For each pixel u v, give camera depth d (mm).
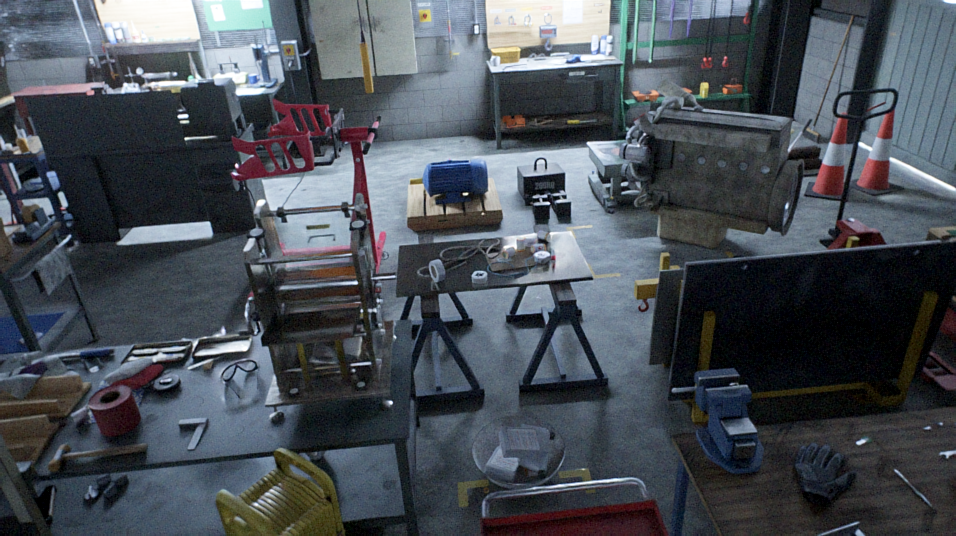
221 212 5642
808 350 3255
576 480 3023
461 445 3260
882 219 5349
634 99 7921
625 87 7930
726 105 8157
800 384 3374
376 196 6345
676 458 3116
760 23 7735
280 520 2027
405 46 7275
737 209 4722
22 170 7101
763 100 8154
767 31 7786
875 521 1744
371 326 2504
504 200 6101
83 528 2683
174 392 2746
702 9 7598
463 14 7372
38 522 2333
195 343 3069
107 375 2804
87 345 4235
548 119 7713
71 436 2534
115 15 6940
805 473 1862
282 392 2566
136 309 4617
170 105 5168
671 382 3278
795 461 1916
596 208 5831
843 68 6900
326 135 4039
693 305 3036
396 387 2703
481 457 3119
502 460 3018
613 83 7894
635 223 5508
